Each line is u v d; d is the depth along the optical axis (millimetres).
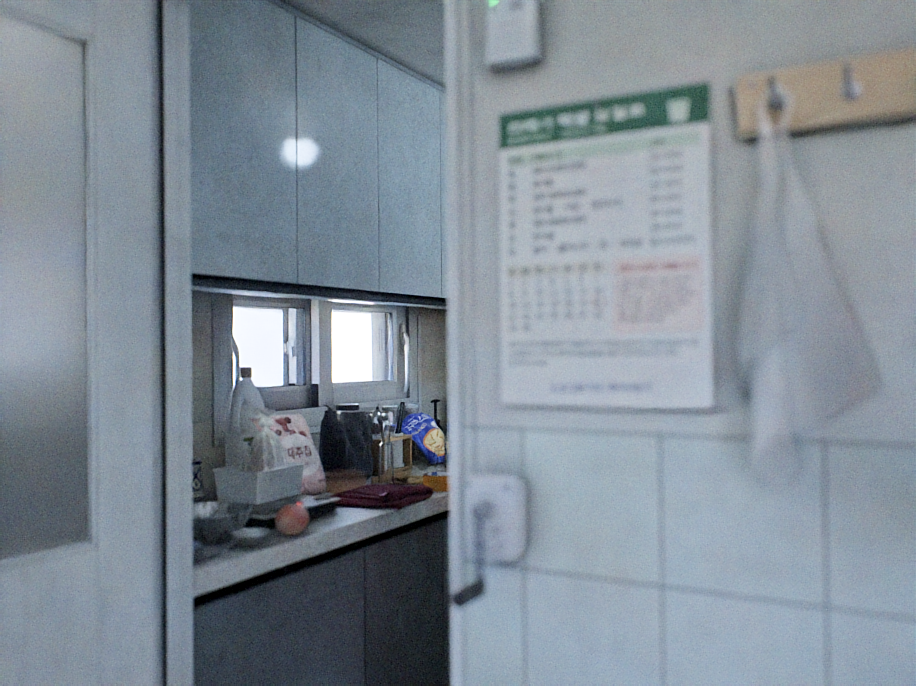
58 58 1438
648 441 1142
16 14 1360
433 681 2593
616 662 1163
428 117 3095
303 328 3119
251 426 2564
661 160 1128
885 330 1005
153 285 1632
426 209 3075
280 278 2379
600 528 1174
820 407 992
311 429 3010
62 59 1445
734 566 1088
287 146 2412
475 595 1138
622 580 1159
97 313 1475
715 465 1099
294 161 2438
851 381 1023
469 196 1274
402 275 2929
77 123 1467
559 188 1198
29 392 1386
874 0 1013
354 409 3081
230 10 2222
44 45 1417
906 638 994
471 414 1272
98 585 1471
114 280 1505
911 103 977
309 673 2081
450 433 1284
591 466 1180
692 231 1107
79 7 1453
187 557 1699
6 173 1358
